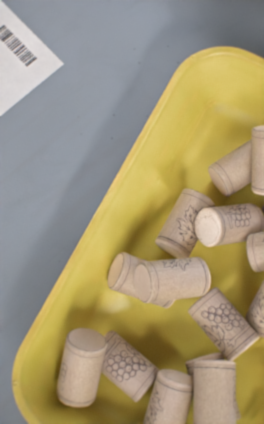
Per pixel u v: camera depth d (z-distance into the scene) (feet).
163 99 1.378
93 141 1.513
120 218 1.362
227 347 1.291
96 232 1.317
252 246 1.322
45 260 1.439
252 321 1.328
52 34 1.587
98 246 1.332
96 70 1.561
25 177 1.490
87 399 1.269
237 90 1.460
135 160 1.352
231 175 1.391
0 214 1.467
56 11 1.603
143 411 1.342
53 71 1.559
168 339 1.378
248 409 1.335
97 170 1.495
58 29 1.590
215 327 1.298
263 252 1.310
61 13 1.602
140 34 1.587
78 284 1.316
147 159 1.380
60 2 1.610
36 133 1.518
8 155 1.504
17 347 1.389
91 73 1.559
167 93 1.381
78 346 1.228
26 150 1.507
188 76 1.411
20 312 1.409
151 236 1.434
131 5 1.608
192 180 1.466
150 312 1.393
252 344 1.373
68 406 1.307
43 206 1.472
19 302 1.414
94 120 1.527
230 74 1.439
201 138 1.488
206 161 1.477
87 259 1.317
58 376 1.336
